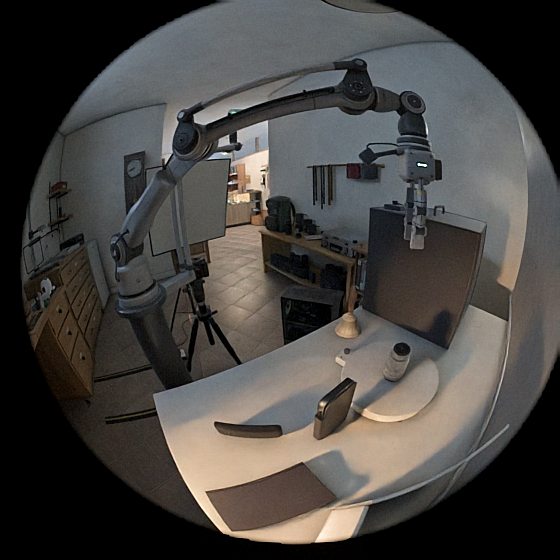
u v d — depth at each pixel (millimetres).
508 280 928
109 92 883
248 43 1045
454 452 205
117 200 2044
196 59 1112
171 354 524
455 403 332
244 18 624
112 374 1051
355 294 613
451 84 769
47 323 515
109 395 861
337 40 1022
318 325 1456
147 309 427
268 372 520
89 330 1217
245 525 114
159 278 2741
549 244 190
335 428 350
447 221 496
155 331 474
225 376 498
